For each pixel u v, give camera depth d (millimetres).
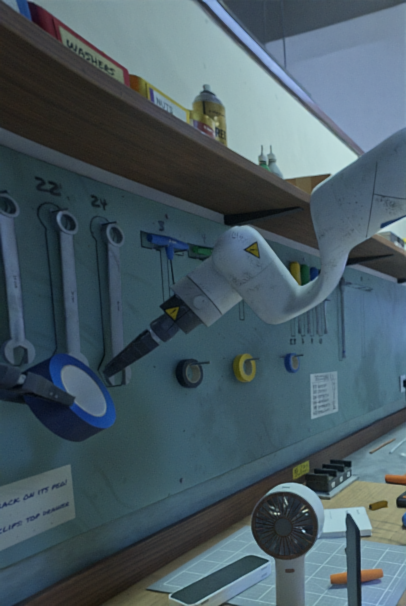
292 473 1470
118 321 877
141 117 699
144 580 949
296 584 732
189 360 1034
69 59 595
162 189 1012
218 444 1165
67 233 797
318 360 1648
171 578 945
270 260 664
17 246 750
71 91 642
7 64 606
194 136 773
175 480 1039
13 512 747
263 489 1326
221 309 726
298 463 1505
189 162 864
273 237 1426
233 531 1167
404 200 557
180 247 1022
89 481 855
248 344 1274
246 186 995
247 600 855
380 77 3859
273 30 2889
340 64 3675
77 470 834
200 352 1106
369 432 2078
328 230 589
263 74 1388
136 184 973
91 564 870
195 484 1095
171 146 795
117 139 772
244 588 885
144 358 960
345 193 567
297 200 1096
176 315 701
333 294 1760
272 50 2979
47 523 791
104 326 879
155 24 1037
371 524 1181
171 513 1057
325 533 1101
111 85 640
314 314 1620
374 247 1662
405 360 2616
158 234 995
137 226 947
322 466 1520
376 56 3587
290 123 1522
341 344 1826
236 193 1040
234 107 1263
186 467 1068
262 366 1334
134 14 993
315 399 1626
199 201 1097
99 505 873
